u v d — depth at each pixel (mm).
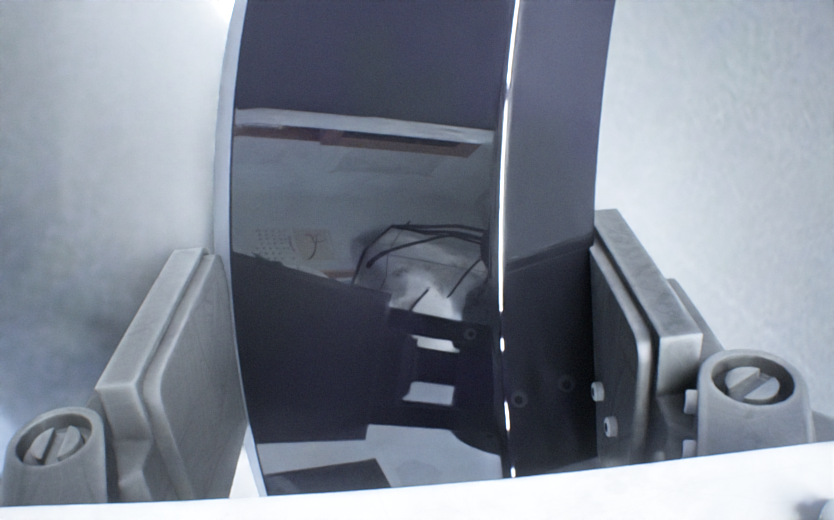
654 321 82
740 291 167
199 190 133
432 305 99
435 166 96
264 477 119
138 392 82
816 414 76
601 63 100
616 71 151
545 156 96
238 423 117
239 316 114
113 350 133
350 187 102
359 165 101
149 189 131
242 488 143
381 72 99
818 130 168
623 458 92
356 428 108
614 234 103
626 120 153
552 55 94
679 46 154
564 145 98
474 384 98
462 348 98
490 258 94
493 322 95
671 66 154
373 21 99
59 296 129
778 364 76
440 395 101
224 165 118
